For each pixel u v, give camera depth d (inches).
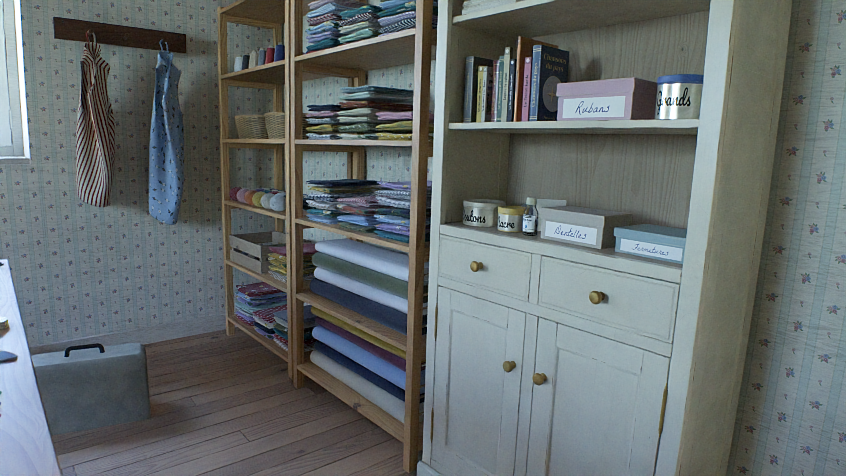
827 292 47.42
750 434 53.55
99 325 111.75
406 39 68.49
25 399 29.96
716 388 49.13
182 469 72.87
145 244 115.40
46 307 104.82
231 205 116.15
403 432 76.09
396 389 79.53
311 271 105.57
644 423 47.06
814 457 49.16
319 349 95.84
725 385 50.72
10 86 107.53
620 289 47.81
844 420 47.08
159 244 117.32
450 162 66.68
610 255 48.78
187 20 113.73
